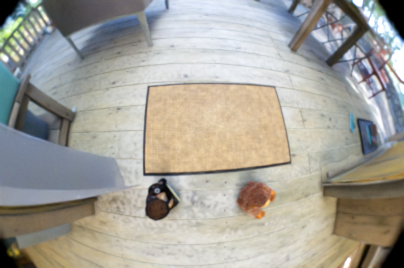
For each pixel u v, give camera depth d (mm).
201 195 576
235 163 606
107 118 642
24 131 295
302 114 705
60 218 274
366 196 253
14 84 152
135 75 714
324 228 521
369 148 684
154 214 325
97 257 433
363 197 271
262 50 822
